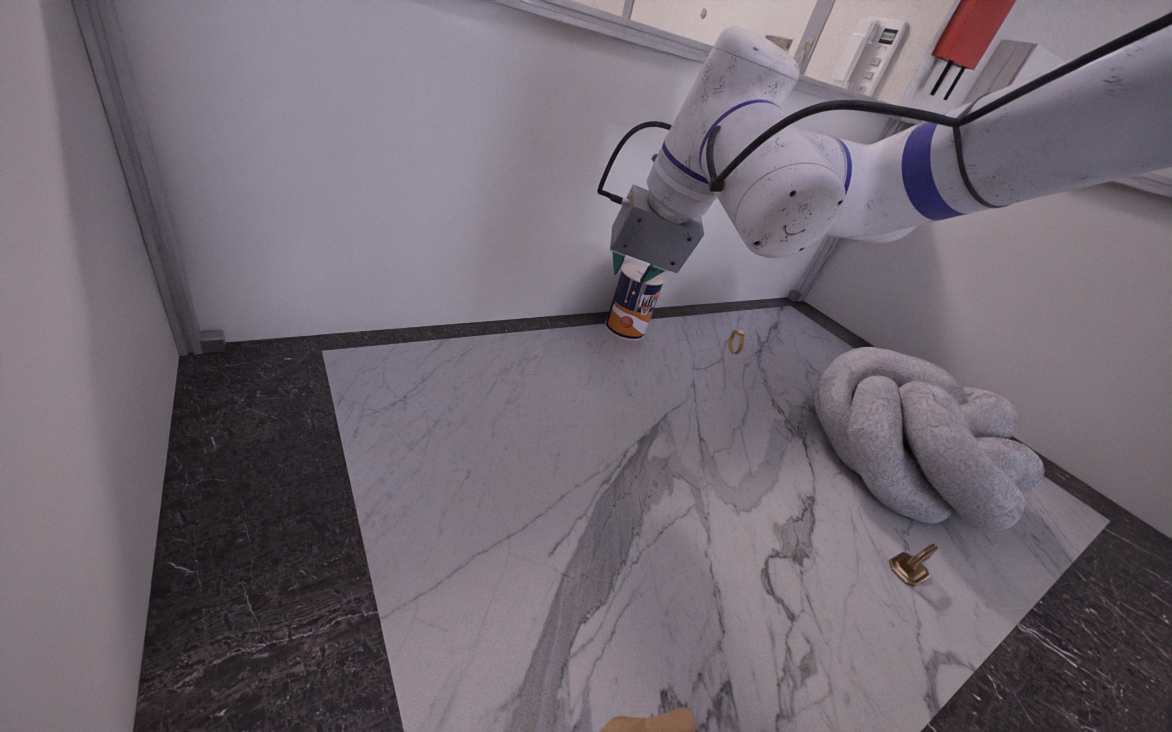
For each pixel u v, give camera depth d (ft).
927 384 2.757
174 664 1.441
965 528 2.786
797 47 5.229
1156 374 3.161
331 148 2.313
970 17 3.988
